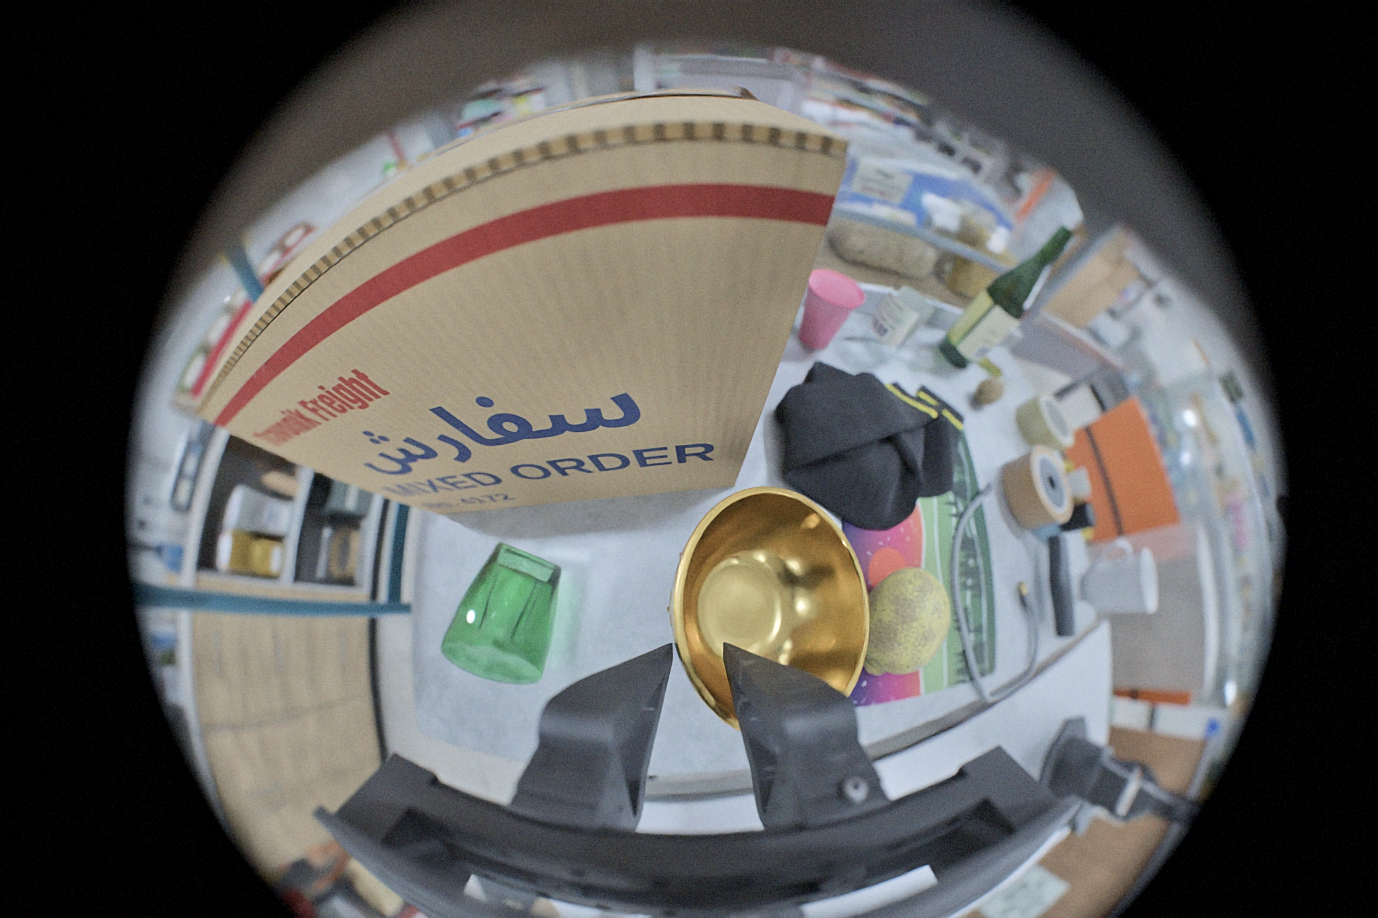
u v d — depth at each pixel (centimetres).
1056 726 22.4
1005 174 136.4
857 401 25.6
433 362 7.7
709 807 22.4
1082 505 22.9
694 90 8.6
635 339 9.1
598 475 20.5
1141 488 62.5
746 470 27.3
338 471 12.2
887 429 24.1
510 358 8.7
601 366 10.2
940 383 32.3
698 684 9.7
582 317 7.8
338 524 82.8
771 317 8.8
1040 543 25.9
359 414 8.4
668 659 11.4
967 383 32.9
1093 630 27.4
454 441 12.8
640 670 8.5
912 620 16.8
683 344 9.7
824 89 188.0
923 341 34.8
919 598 17.4
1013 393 33.4
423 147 78.8
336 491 70.2
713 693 11.8
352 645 65.6
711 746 20.0
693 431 16.1
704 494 26.5
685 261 6.5
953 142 167.8
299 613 16.3
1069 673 25.0
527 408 11.7
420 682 19.6
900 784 22.6
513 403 11.1
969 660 21.3
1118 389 131.9
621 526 25.4
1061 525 26.1
